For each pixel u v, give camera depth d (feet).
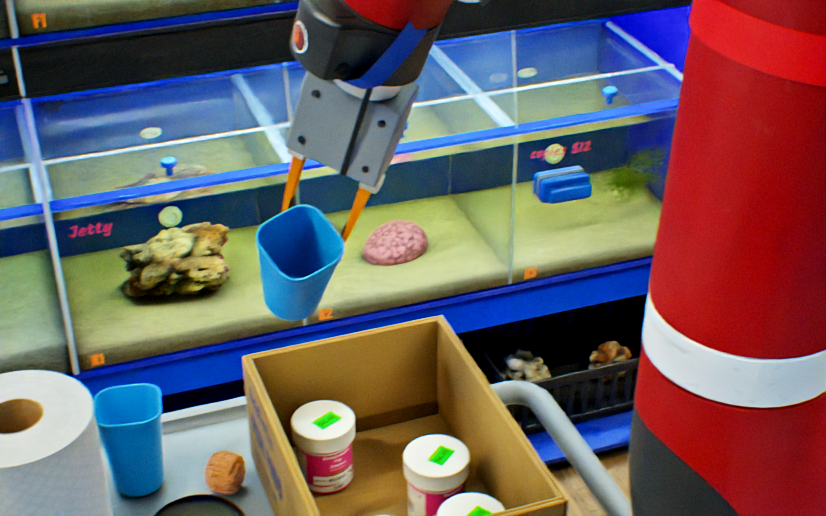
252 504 4.162
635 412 2.382
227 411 4.540
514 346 9.166
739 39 1.874
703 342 2.121
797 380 2.128
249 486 4.236
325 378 4.263
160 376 7.471
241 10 6.696
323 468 4.113
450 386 4.300
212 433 4.471
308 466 4.126
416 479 3.917
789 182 1.922
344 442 4.079
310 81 3.231
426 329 4.304
